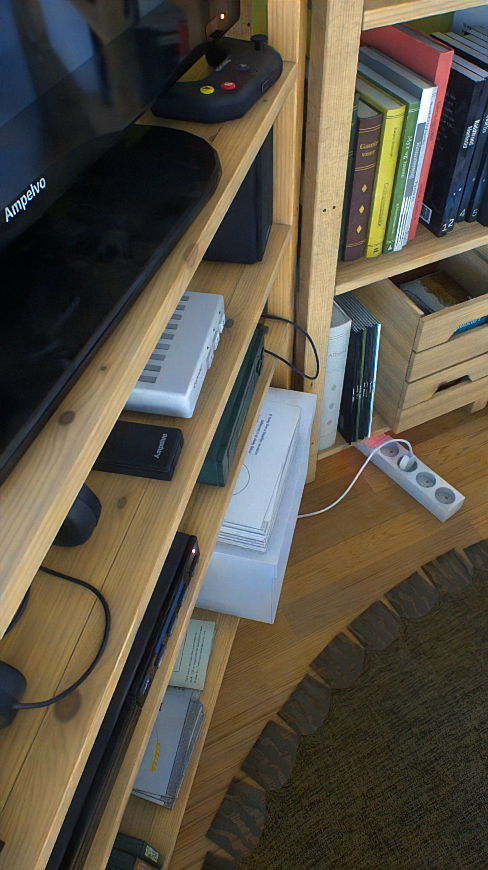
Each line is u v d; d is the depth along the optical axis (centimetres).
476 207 99.5
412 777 94.7
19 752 40.9
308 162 77.0
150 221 43.1
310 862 88.2
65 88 37.8
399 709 100.9
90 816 48.7
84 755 41.4
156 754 82.5
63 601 47.6
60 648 45.3
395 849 88.9
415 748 97.2
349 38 65.8
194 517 70.7
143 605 48.0
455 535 121.4
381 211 90.2
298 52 64.2
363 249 95.2
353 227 90.9
